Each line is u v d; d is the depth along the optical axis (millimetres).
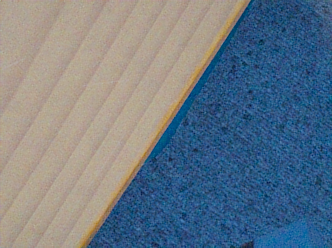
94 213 209
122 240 843
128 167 212
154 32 220
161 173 859
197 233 844
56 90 217
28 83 218
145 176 859
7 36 221
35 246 207
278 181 855
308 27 894
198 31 220
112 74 218
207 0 222
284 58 886
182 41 220
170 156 863
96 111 215
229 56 888
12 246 208
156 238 843
